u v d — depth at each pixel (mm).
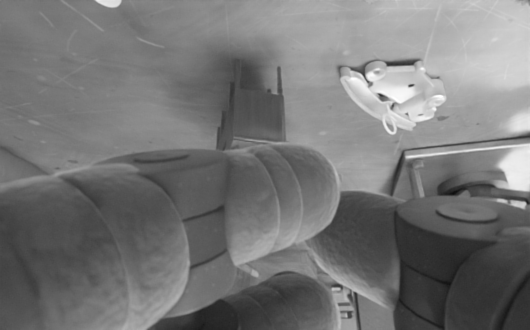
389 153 381
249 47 237
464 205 64
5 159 362
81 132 333
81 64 249
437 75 265
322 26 221
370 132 340
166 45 234
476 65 255
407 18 216
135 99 287
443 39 232
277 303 66
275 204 56
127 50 237
